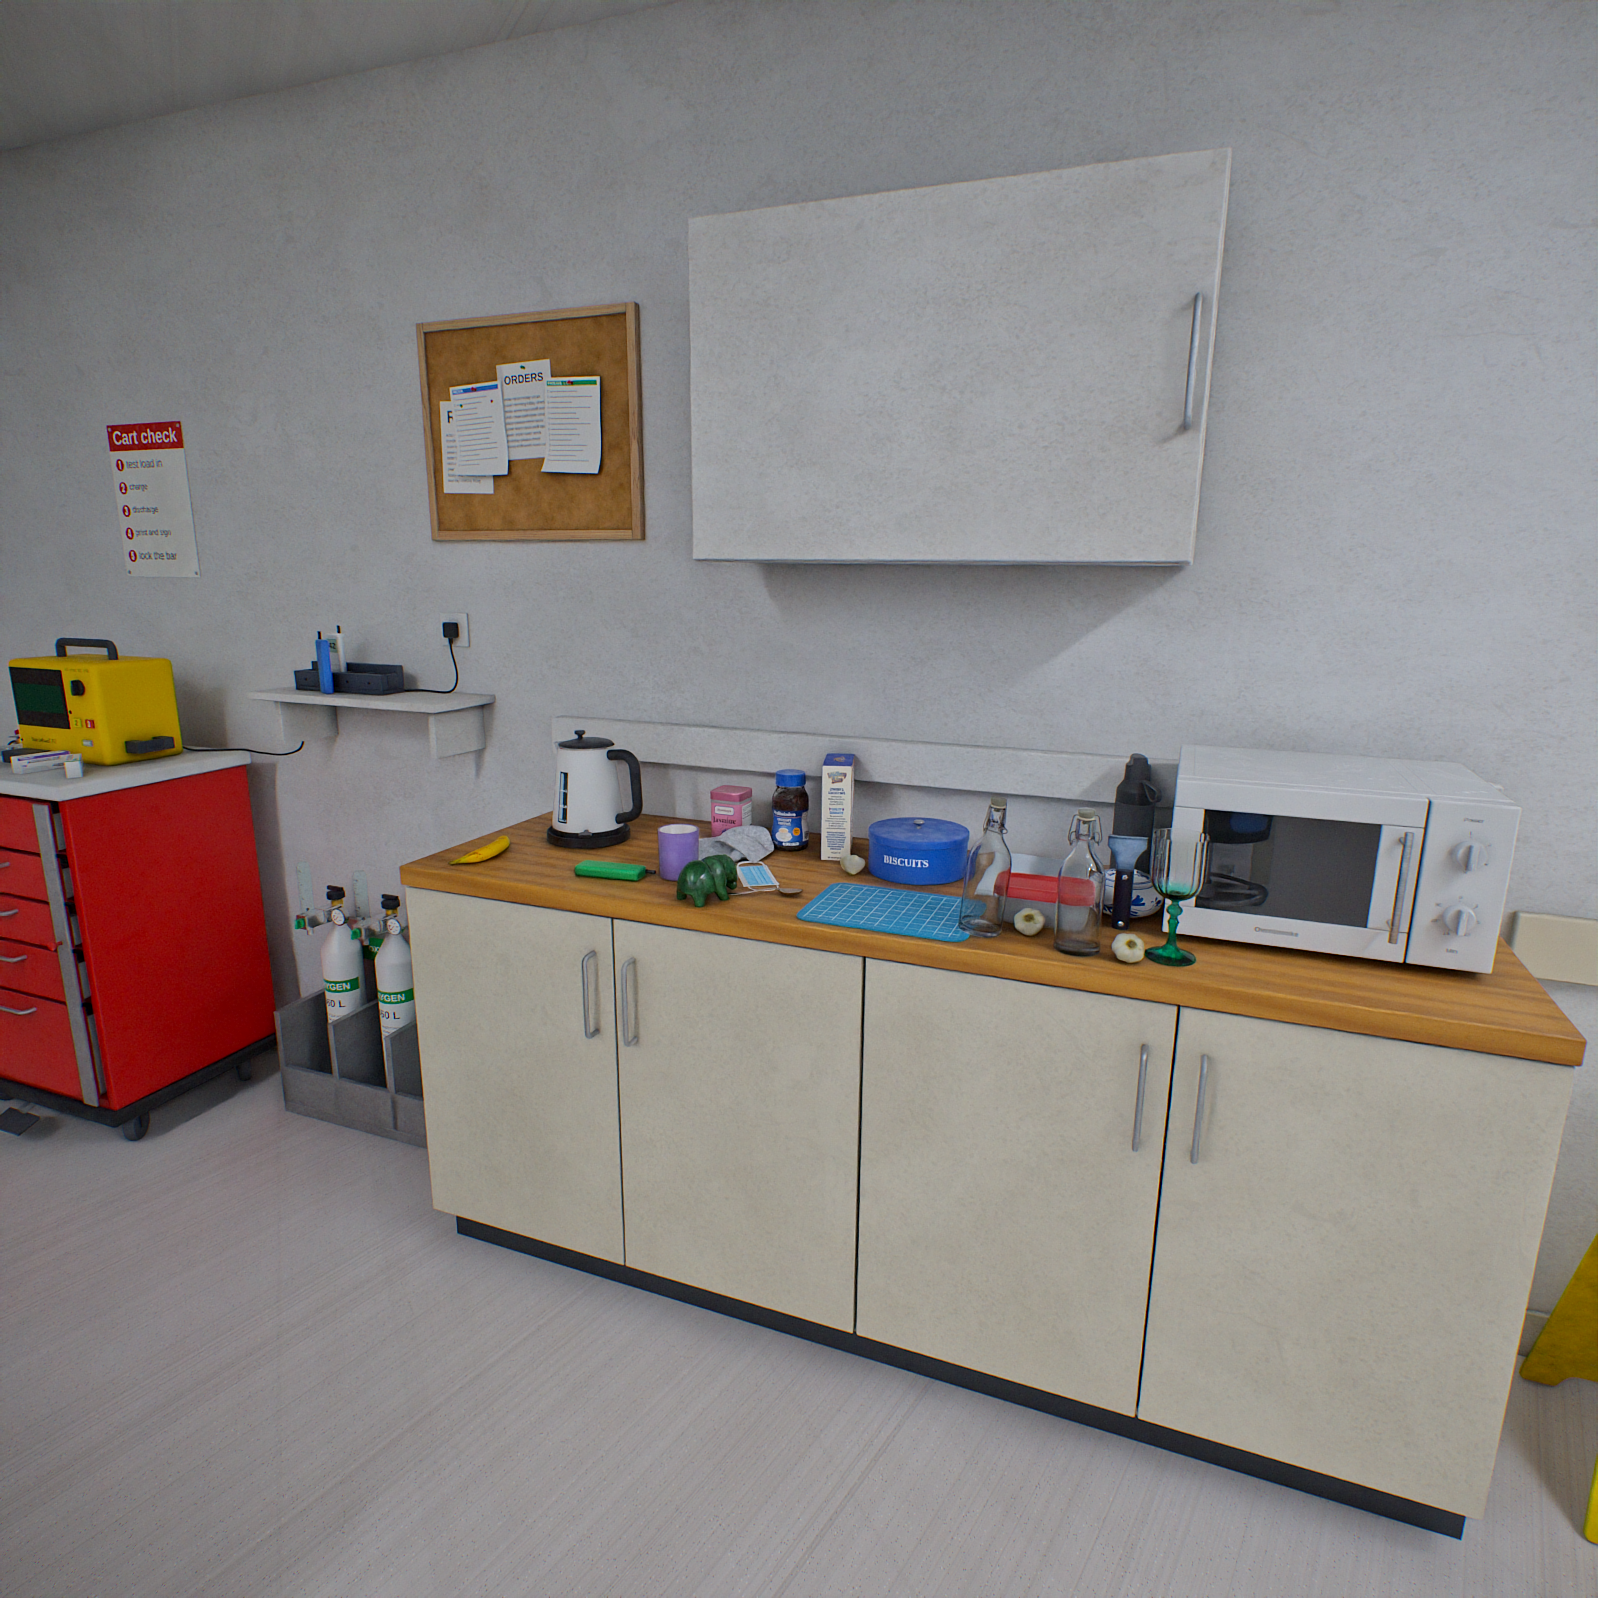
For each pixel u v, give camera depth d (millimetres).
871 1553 1524
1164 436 1550
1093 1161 1571
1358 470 1727
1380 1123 1400
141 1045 2507
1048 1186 1609
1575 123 1528
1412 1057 1367
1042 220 1549
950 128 1850
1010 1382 1795
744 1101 1794
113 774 2397
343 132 2326
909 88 1861
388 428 2455
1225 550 1830
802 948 1684
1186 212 1476
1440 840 1434
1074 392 1584
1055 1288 1643
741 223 1722
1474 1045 1326
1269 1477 1649
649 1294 2065
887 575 2072
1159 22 1696
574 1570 1494
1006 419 1630
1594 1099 1798
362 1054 2713
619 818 2134
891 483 1721
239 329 2560
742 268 1738
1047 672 1994
